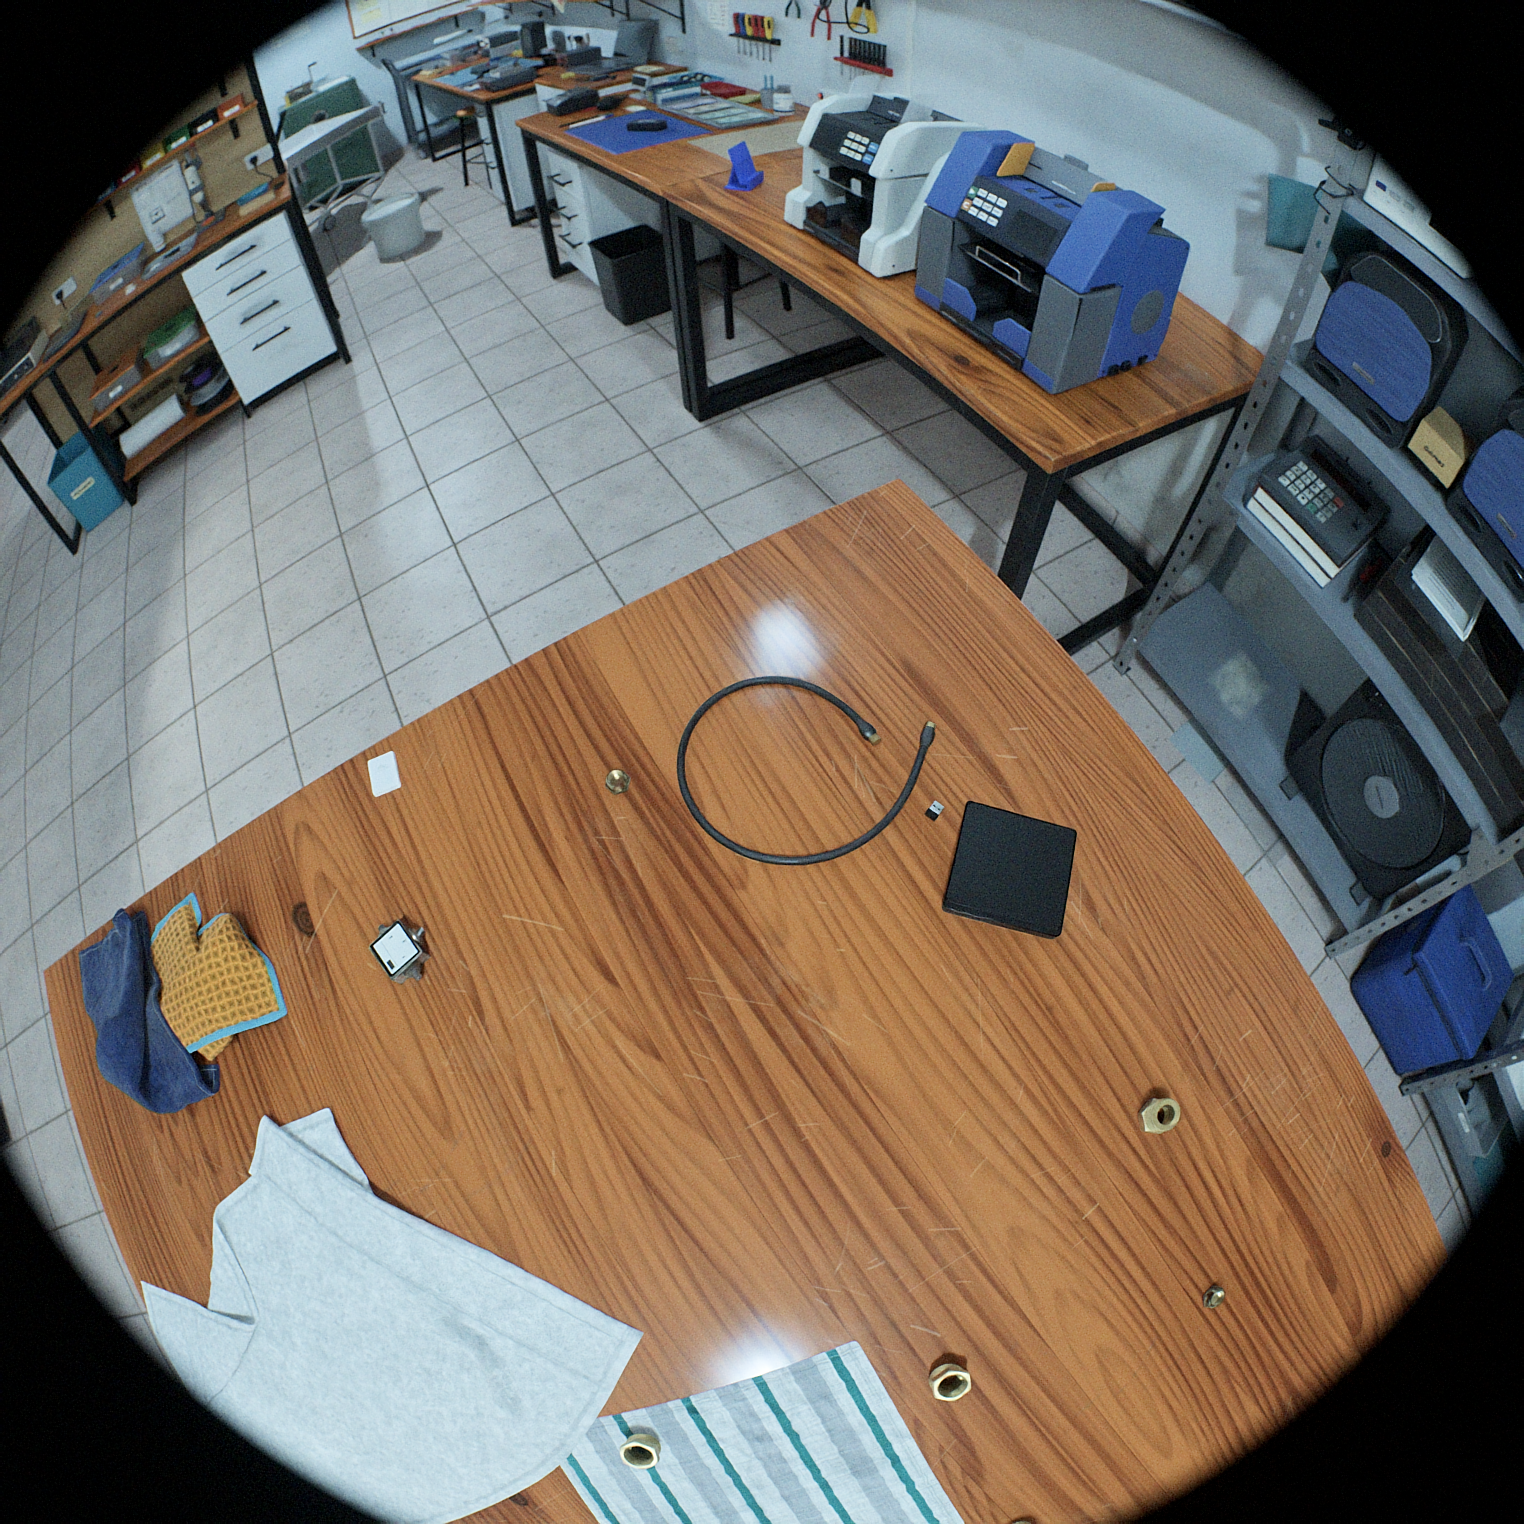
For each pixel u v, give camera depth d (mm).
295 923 590
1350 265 694
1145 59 887
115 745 1760
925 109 1066
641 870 608
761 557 744
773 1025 551
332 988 564
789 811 627
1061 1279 445
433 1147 507
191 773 1706
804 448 2102
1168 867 590
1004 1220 473
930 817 617
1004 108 1301
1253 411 1020
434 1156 504
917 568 733
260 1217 463
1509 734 751
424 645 1845
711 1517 354
